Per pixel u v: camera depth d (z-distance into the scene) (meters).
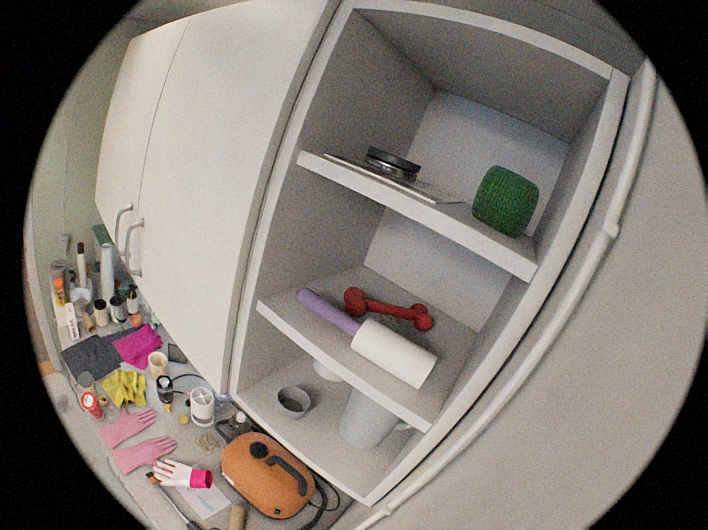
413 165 0.390
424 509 0.163
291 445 0.433
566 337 0.141
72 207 1.104
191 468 0.658
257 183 0.343
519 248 0.290
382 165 0.385
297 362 0.623
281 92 0.306
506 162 0.503
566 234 0.217
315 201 0.422
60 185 0.972
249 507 0.680
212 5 0.749
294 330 0.392
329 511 0.773
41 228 0.933
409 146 0.579
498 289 0.547
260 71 0.318
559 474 0.064
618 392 0.063
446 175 0.561
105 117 1.058
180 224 0.445
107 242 1.182
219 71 0.356
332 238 0.513
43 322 1.061
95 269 1.116
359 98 0.379
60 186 0.975
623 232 0.118
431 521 0.131
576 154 0.290
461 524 0.097
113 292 1.158
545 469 0.075
